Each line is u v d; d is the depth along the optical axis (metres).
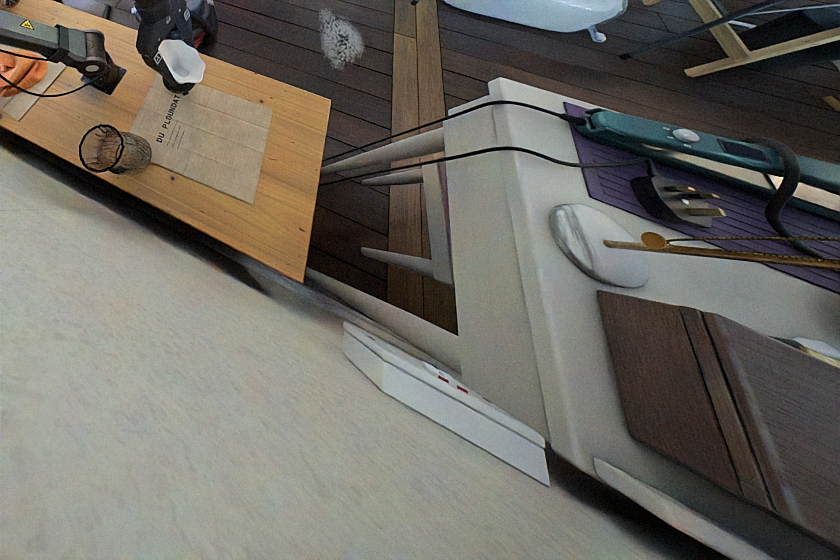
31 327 0.117
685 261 0.310
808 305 0.288
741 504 0.226
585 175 0.357
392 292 0.856
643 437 0.237
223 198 0.519
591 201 0.343
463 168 0.456
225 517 0.080
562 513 0.201
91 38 0.545
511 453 0.248
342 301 0.848
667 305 0.251
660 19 1.386
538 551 0.140
